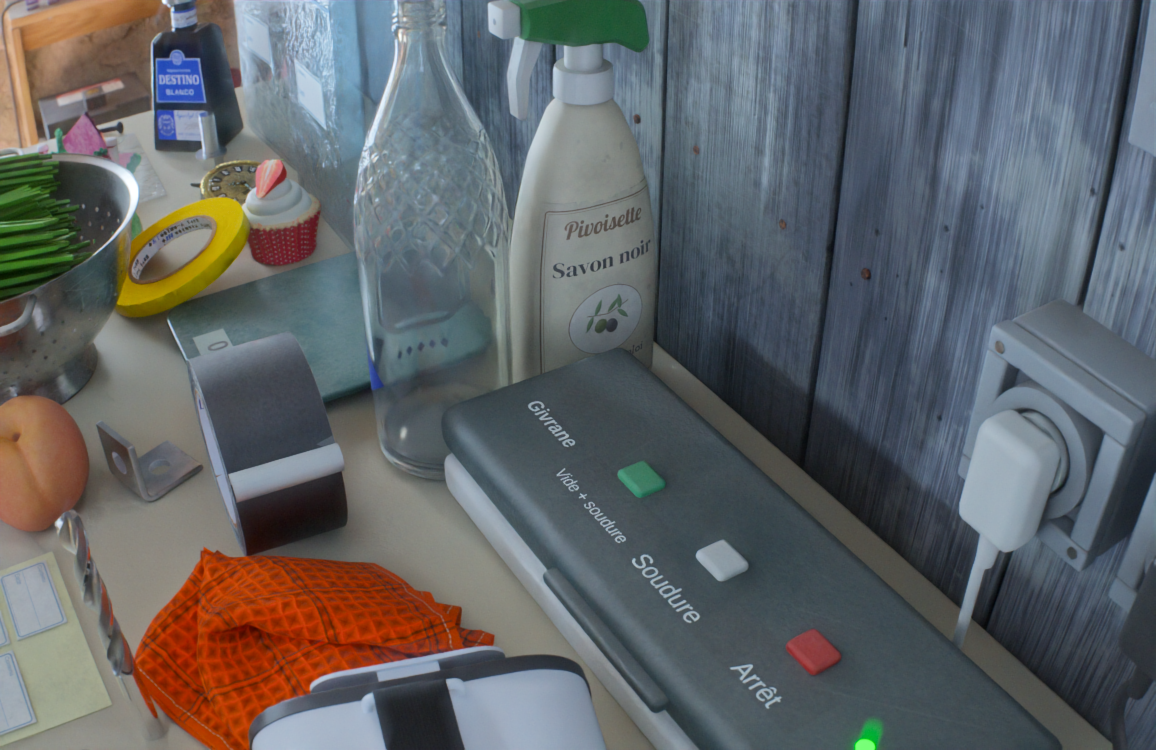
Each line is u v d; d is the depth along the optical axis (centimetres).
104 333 83.0
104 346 81.5
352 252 89.2
